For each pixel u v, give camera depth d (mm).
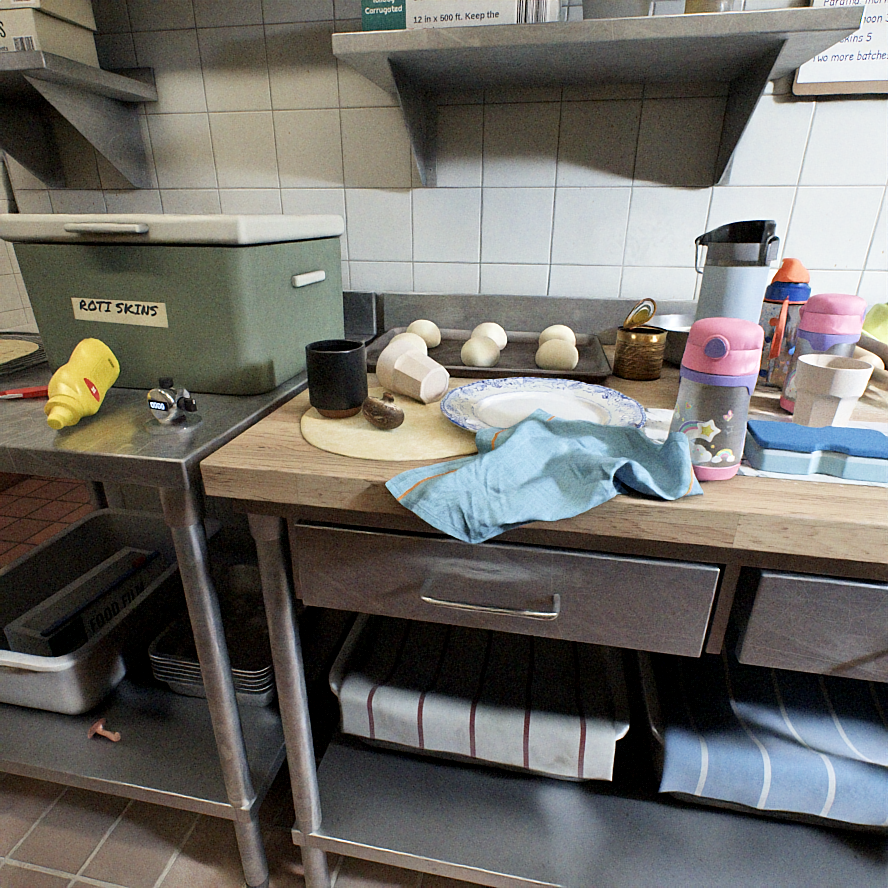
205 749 1024
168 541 1488
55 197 1357
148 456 651
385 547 652
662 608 613
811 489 578
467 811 950
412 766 1027
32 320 2587
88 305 850
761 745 877
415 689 1000
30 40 1006
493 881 868
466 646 1159
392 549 652
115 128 1209
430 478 595
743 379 544
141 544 1508
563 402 811
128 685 1162
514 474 587
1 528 2215
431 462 638
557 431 674
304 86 1160
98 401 773
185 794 945
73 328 872
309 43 1129
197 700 1127
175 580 1293
